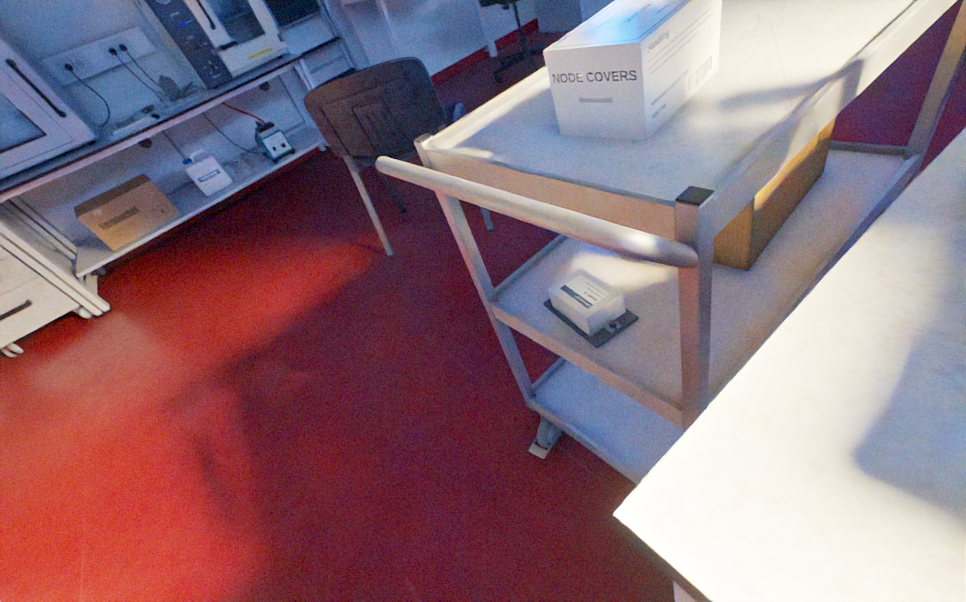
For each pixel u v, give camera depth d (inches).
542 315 34.52
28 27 102.31
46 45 104.60
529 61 138.13
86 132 95.20
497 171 23.41
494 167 23.38
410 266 82.67
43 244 112.19
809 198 35.11
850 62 20.07
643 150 21.03
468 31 162.27
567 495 44.70
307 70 111.52
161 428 70.57
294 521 51.65
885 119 72.66
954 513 6.88
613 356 29.86
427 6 150.32
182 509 57.77
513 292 37.42
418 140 27.86
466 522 45.72
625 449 39.14
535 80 31.90
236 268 103.87
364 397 62.44
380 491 51.16
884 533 6.92
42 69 101.79
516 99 30.88
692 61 22.46
